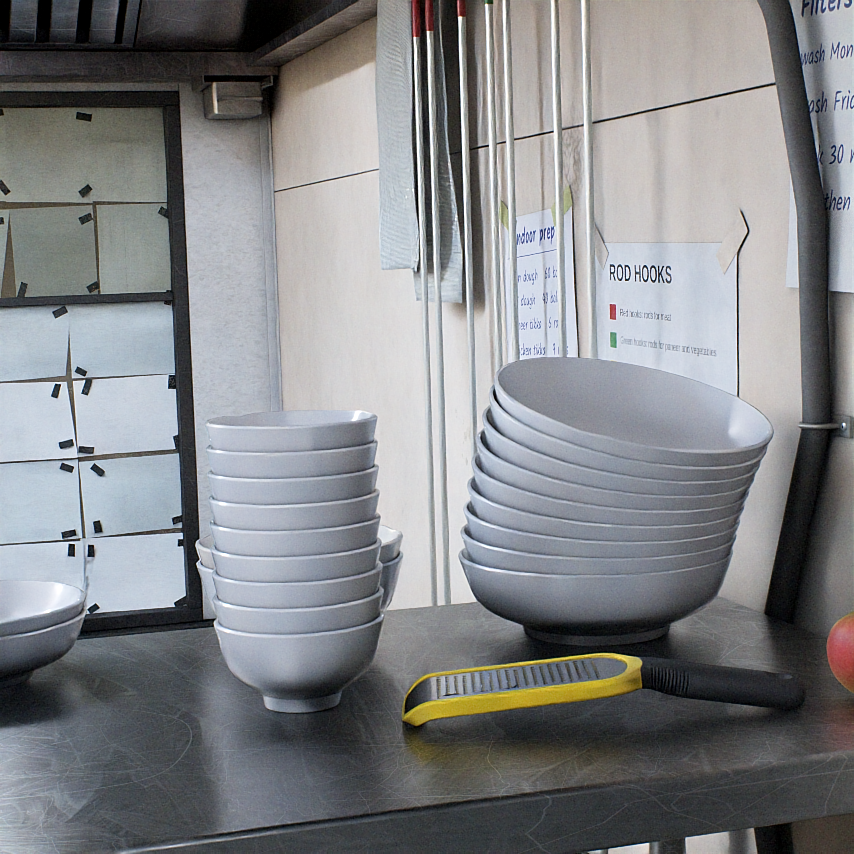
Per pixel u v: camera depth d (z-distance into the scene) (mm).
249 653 1070
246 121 3048
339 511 1062
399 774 959
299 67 2816
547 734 1030
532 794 918
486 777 948
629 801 934
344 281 2620
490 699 1031
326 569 1061
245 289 3072
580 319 1731
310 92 2754
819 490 1300
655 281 1555
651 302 1567
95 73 2848
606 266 1657
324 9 2393
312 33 2523
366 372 2529
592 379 1354
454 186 2088
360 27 2449
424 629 1331
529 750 997
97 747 1032
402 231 2066
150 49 2878
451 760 982
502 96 1909
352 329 2591
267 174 3064
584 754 985
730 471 1195
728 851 1484
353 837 888
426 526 2285
